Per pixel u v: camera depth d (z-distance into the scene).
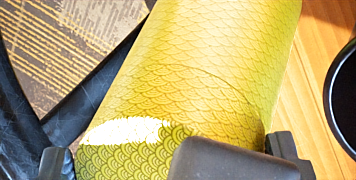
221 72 0.293
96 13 1.595
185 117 0.268
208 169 0.128
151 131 0.268
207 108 0.275
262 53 0.318
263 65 0.315
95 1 1.573
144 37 0.323
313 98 0.505
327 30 0.464
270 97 0.314
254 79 0.304
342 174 0.541
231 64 0.299
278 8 0.349
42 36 1.725
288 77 0.503
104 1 1.561
